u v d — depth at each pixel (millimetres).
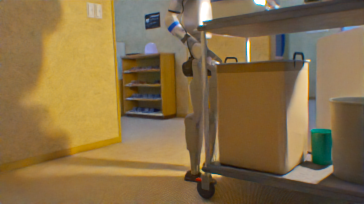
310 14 1165
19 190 1791
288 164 1397
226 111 1523
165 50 4531
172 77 4415
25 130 2269
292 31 1629
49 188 1806
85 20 2629
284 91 1344
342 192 1161
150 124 3978
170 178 1902
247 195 1599
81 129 2638
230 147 1530
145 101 4884
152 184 1809
